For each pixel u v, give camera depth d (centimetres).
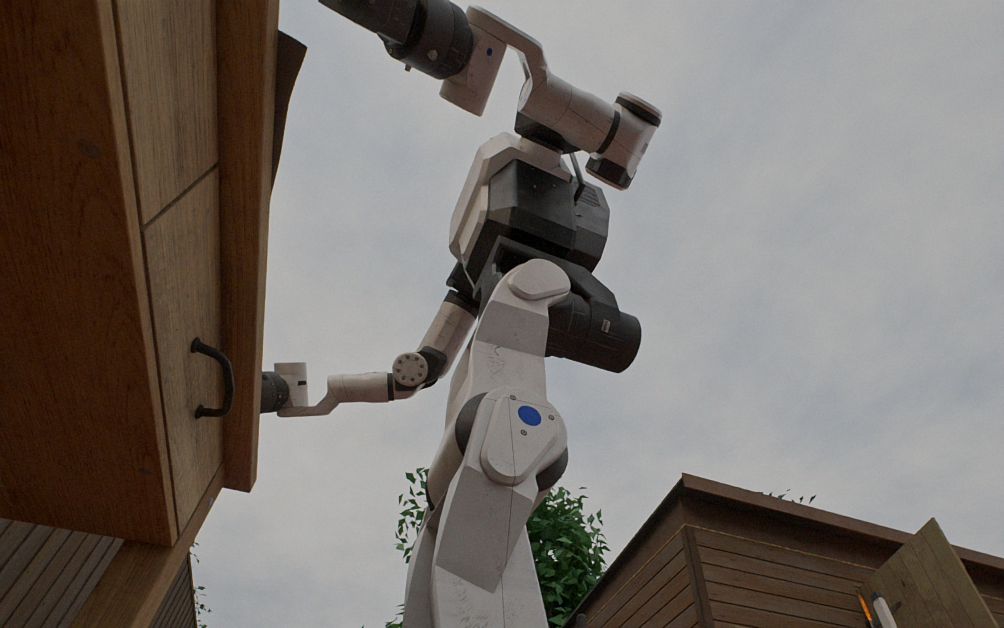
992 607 430.4
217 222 65.6
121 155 44.3
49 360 58.1
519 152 105.7
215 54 54.0
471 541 52.5
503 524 54.1
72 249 49.4
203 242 63.4
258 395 89.5
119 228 48.1
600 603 446.8
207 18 50.7
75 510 76.5
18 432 65.5
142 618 77.9
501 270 99.9
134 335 56.0
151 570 80.4
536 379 75.9
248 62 55.2
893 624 243.7
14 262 50.2
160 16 43.8
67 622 186.3
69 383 60.3
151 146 47.7
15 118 41.9
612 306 97.7
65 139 43.0
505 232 97.9
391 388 123.8
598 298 97.2
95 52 39.0
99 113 41.7
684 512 368.2
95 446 67.5
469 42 70.0
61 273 51.0
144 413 63.7
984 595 437.6
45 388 60.8
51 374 59.4
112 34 39.4
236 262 70.5
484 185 104.7
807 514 389.9
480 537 52.9
